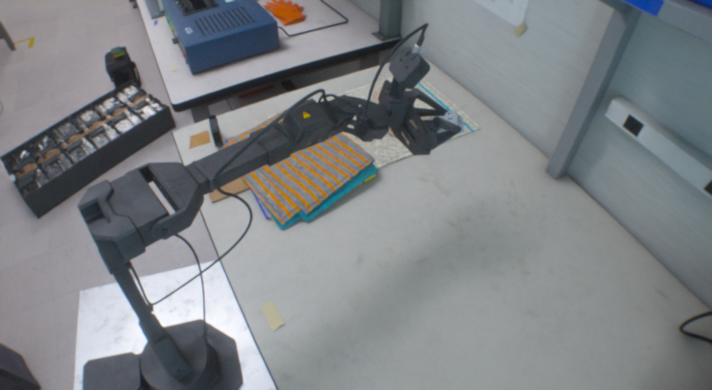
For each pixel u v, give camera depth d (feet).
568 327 2.133
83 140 7.022
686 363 1.943
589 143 2.704
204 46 3.653
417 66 1.822
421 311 2.233
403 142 2.100
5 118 8.344
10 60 10.288
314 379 1.981
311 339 2.126
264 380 2.339
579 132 2.548
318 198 2.662
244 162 1.628
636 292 2.258
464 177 2.913
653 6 1.130
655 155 2.142
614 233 2.566
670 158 2.060
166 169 1.535
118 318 2.569
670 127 2.102
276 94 7.481
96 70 9.575
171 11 4.130
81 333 2.477
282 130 1.751
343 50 4.094
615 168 2.568
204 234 6.188
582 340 2.075
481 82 3.507
